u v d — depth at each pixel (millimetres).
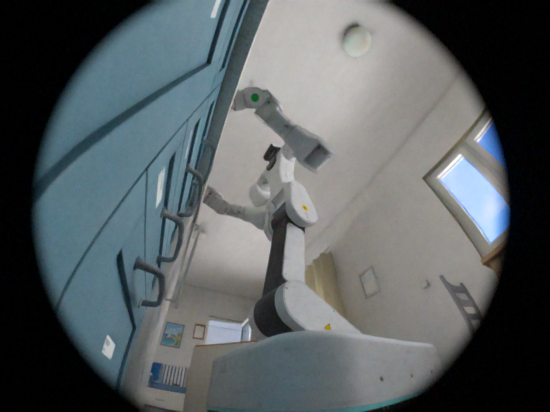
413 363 431
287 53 1994
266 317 586
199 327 4798
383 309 2190
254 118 2468
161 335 4336
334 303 2788
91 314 176
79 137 99
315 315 577
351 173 2989
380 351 398
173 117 234
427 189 2135
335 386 308
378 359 380
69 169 89
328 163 2882
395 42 1856
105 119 118
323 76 2138
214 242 4130
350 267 2911
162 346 4196
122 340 330
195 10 178
